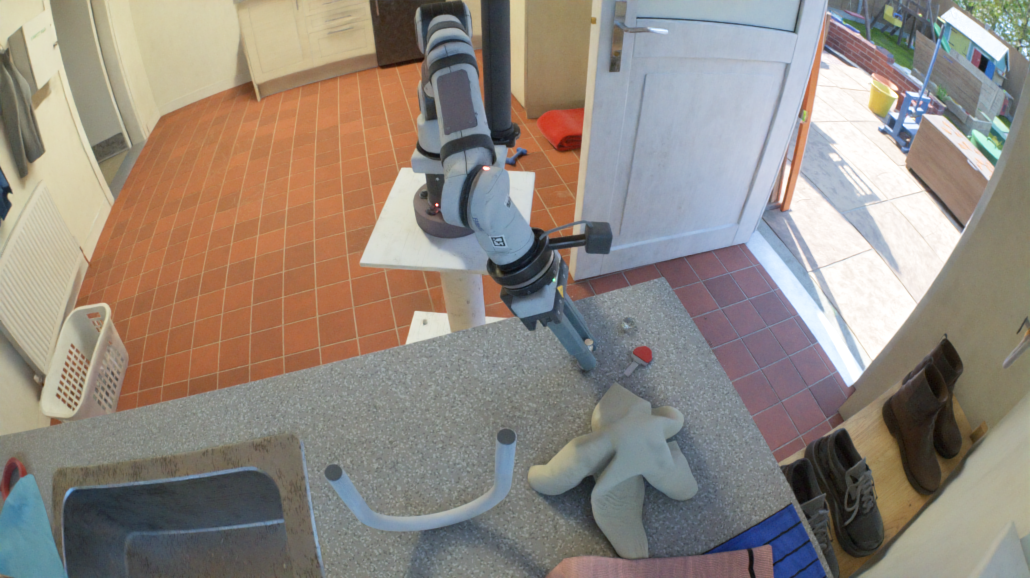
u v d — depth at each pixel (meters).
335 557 0.439
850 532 0.687
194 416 0.538
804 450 0.859
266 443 0.520
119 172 2.677
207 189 2.407
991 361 0.776
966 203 2.166
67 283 1.683
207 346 1.690
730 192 1.795
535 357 0.615
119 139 2.803
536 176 2.376
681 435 0.540
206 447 0.510
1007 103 4.640
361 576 0.427
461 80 0.463
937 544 0.433
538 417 0.560
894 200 2.408
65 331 1.391
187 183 2.473
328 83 3.236
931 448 0.747
